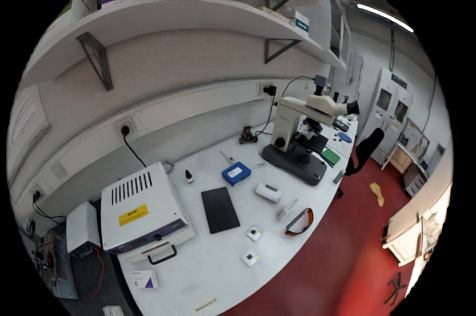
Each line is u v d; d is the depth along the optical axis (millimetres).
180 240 372
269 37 532
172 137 644
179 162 736
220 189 585
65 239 185
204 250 392
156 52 356
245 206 532
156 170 444
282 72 852
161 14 162
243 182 629
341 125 1104
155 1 93
